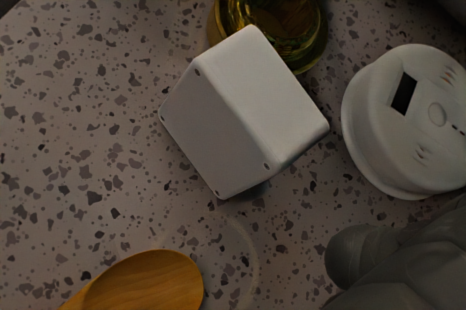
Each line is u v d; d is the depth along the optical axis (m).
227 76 0.243
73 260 0.286
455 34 0.417
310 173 0.344
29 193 0.286
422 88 0.345
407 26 0.401
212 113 0.258
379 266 0.052
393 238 0.100
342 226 0.343
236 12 0.313
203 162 0.301
